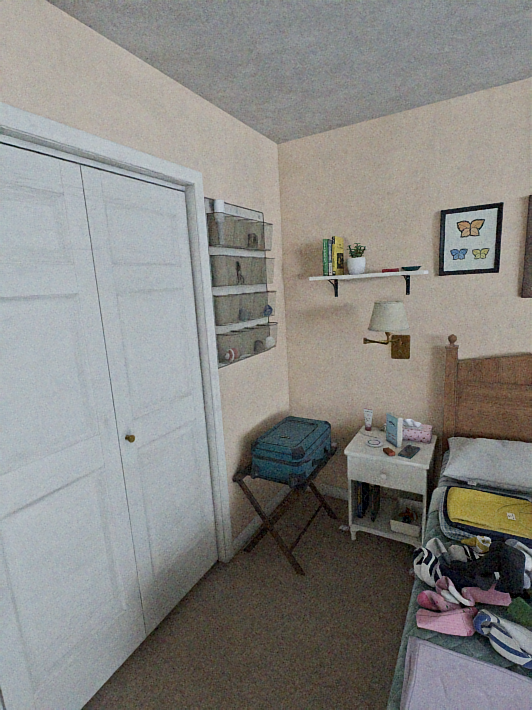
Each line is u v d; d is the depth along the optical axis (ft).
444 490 5.644
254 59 4.927
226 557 7.026
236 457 7.191
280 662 5.141
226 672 5.049
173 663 5.212
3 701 3.872
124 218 4.875
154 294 5.417
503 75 5.693
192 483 6.327
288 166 7.965
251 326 7.411
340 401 8.439
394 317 6.272
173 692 4.837
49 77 3.813
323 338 8.343
